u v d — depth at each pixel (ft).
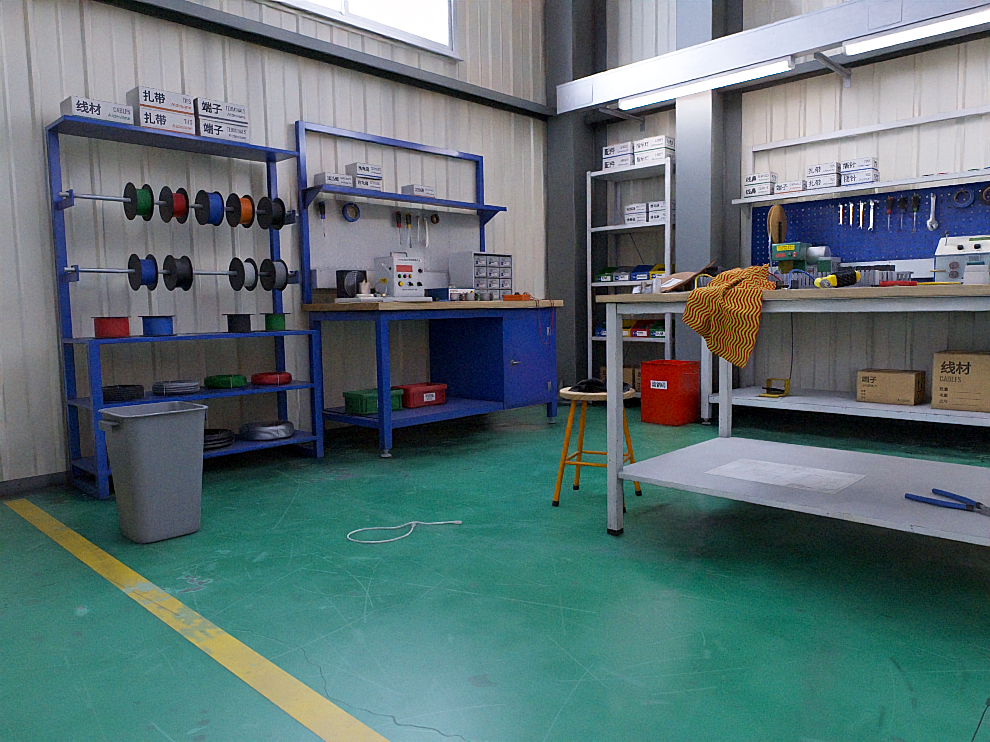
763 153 16.188
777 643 5.416
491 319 14.489
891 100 14.320
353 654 5.366
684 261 15.989
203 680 5.029
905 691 4.722
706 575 6.789
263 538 8.133
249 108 12.782
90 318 11.094
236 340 12.819
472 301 13.480
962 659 5.126
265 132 13.018
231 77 12.526
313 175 13.783
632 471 7.962
